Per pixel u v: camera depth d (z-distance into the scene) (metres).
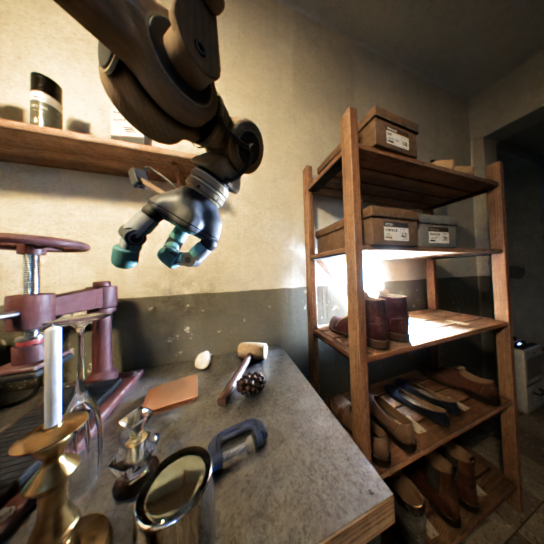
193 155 0.510
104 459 0.294
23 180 0.509
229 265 0.697
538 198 2.082
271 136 0.777
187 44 0.141
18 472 0.249
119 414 0.389
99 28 0.121
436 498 0.675
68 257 0.537
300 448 0.302
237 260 0.708
